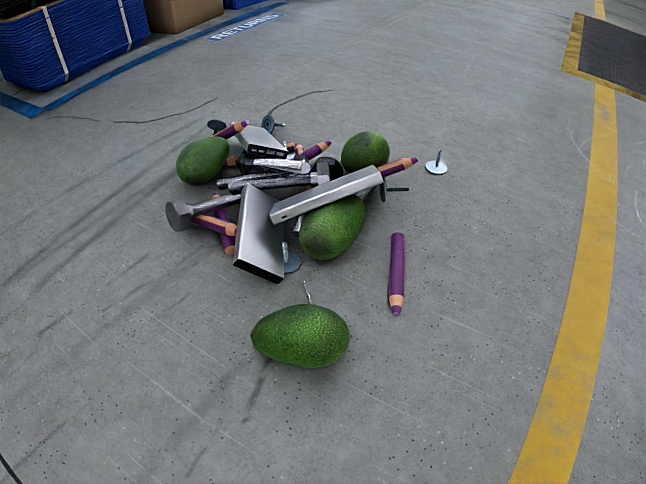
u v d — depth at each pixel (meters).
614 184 0.629
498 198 0.599
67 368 0.408
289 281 0.495
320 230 0.474
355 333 0.443
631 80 0.995
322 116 0.772
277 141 0.648
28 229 0.569
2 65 0.949
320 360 0.374
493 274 0.496
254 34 1.155
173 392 0.394
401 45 1.070
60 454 0.338
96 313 0.462
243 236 0.476
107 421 0.368
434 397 0.388
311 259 0.519
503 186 0.620
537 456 0.335
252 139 0.609
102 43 1.016
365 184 0.476
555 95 0.874
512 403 0.377
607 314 0.445
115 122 0.793
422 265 0.509
